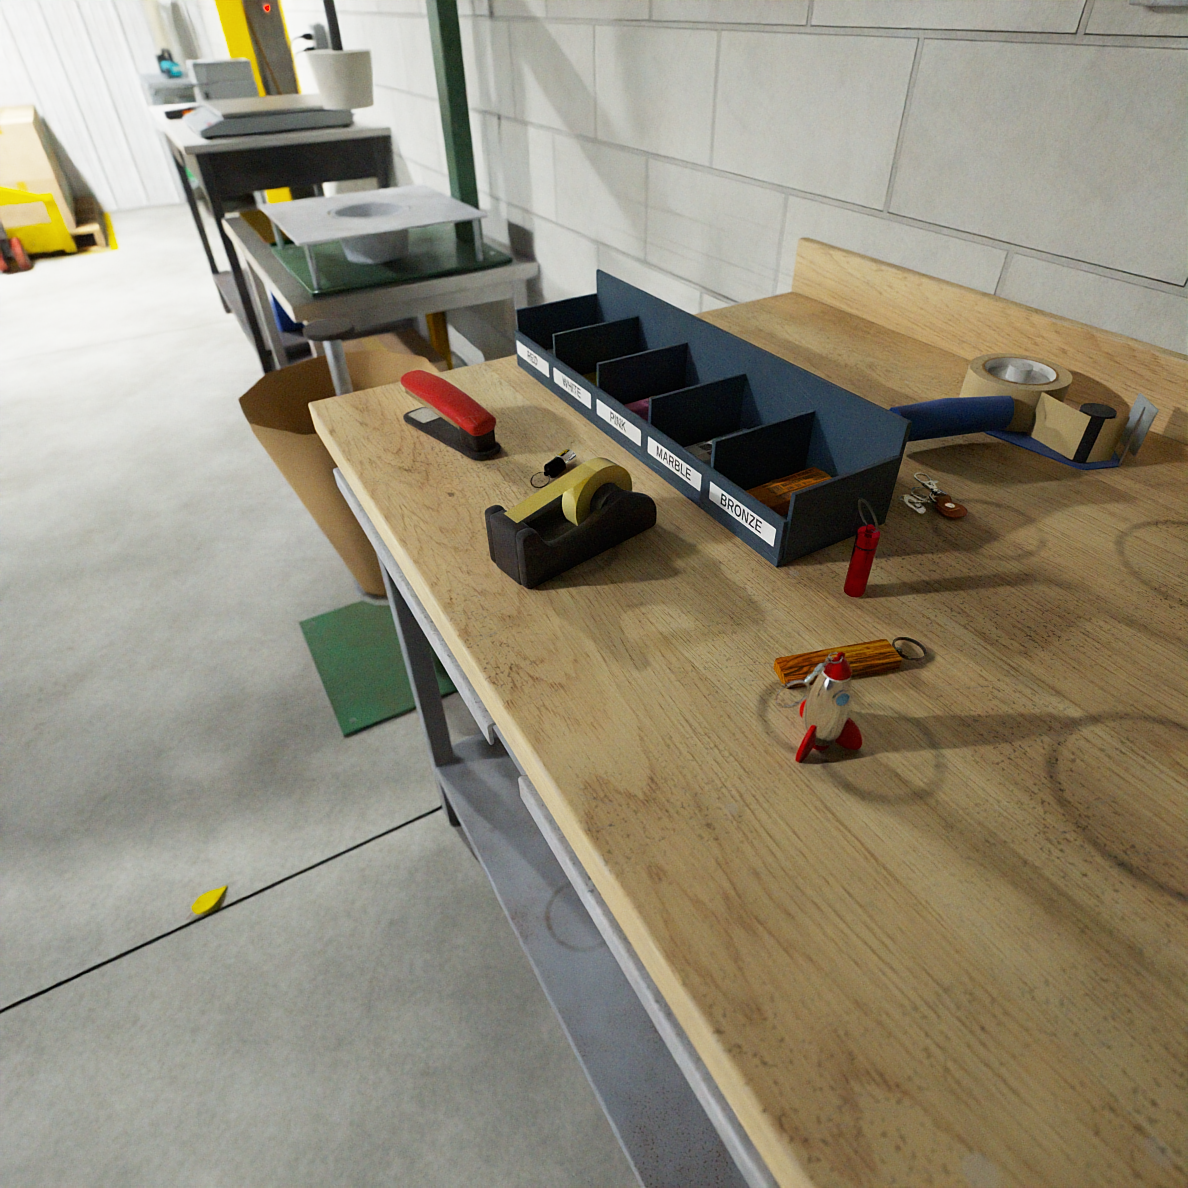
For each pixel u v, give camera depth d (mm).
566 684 535
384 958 1257
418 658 1154
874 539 564
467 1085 1108
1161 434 803
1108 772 467
